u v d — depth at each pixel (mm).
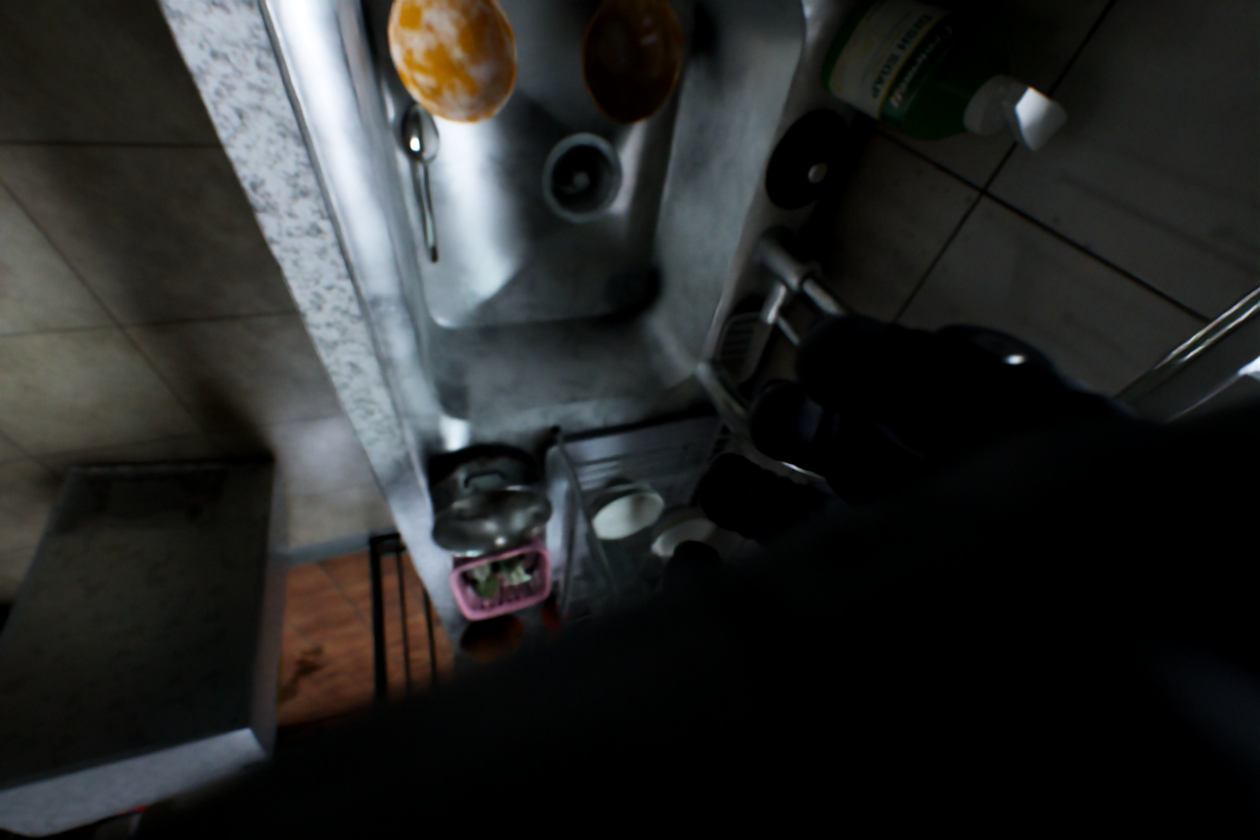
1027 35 370
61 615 1145
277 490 1621
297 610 2383
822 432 77
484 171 579
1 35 775
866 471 78
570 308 776
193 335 1227
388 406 571
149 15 812
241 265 1144
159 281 1111
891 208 502
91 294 1084
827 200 565
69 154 904
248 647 1237
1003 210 407
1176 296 321
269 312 1249
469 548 722
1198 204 305
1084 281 365
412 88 458
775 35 446
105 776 1053
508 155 575
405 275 478
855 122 501
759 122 490
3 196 916
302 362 1387
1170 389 353
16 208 934
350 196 391
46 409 1239
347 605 2514
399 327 494
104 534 1287
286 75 324
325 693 3309
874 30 393
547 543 916
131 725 1065
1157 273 328
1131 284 341
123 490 1374
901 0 384
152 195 990
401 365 530
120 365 1220
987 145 409
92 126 887
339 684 3274
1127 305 345
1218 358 328
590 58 517
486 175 583
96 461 1398
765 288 636
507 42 463
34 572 1181
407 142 523
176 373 1285
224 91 322
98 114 878
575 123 574
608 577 559
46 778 970
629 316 811
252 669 1210
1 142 863
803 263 526
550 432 707
